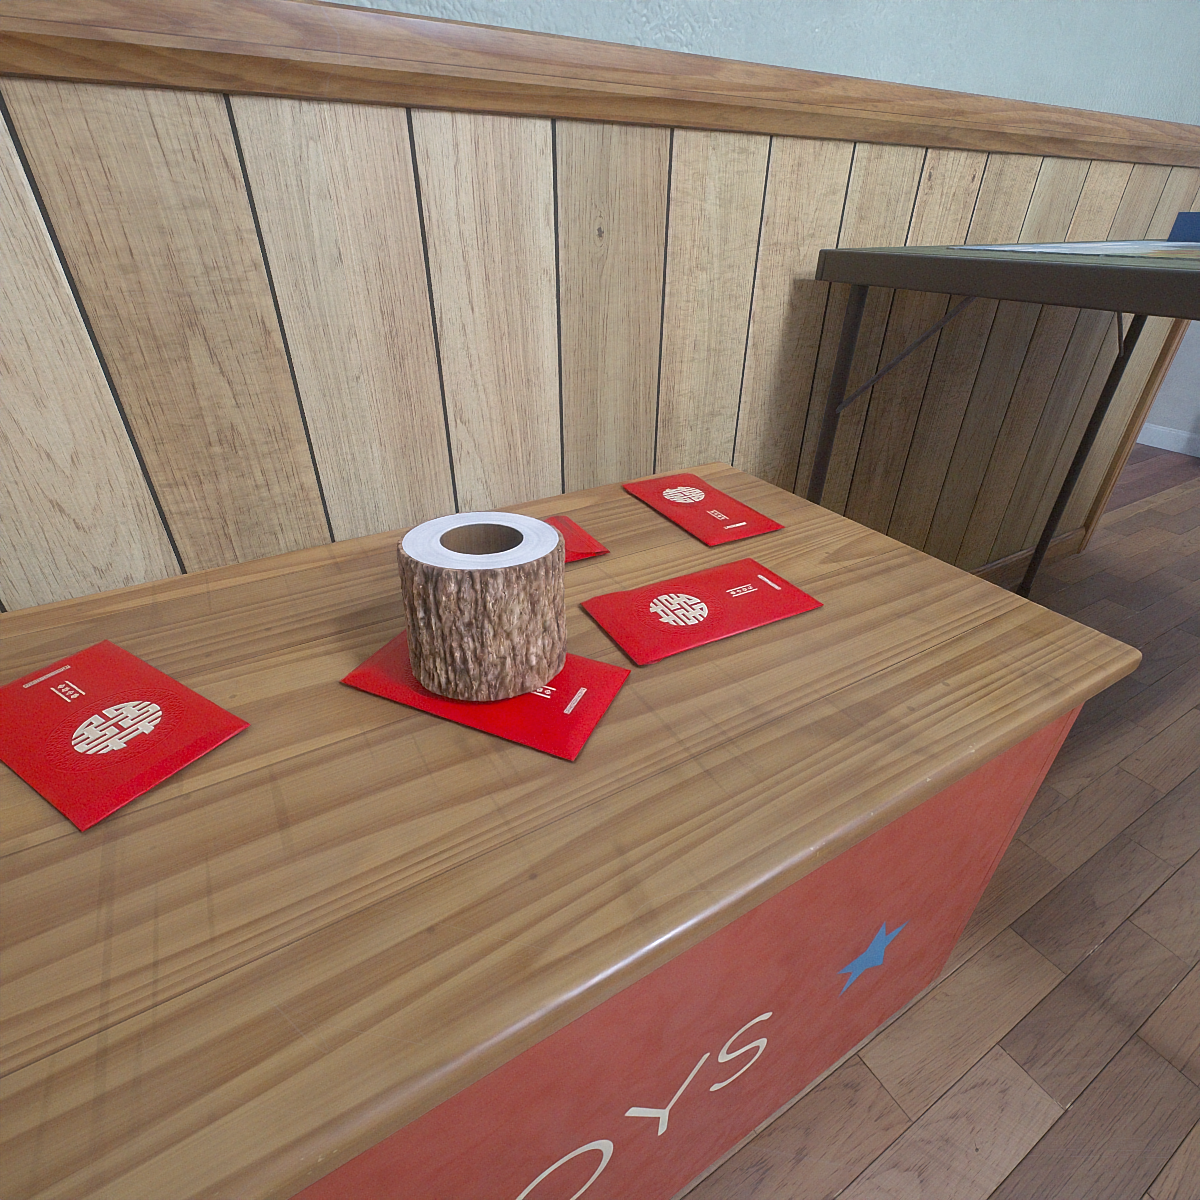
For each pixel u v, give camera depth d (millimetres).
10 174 434
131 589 518
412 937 270
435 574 347
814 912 390
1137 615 1414
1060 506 1350
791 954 405
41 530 533
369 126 521
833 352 906
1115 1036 689
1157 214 1163
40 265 461
